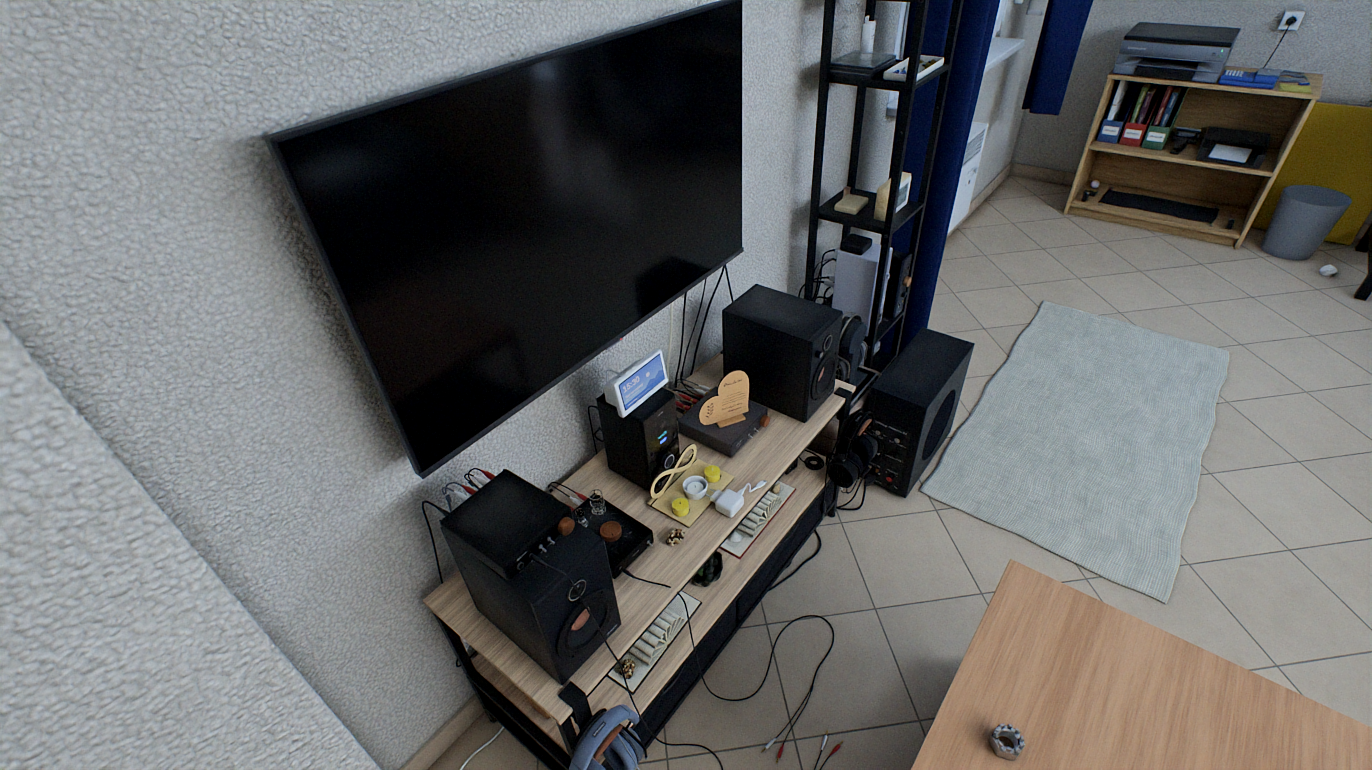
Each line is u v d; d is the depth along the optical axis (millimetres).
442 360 1038
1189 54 2971
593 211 1184
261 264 890
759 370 1659
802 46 1750
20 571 500
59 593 526
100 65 696
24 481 482
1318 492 2053
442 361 1038
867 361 2129
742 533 1742
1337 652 1660
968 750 1115
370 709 1358
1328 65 3011
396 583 1290
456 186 947
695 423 1615
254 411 953
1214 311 2838
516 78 962
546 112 1025
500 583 1067
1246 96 3197
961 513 2068
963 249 3390
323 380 1020
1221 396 2418
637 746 1259
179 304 831
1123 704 1159
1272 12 3032
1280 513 1999
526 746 1513
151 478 877
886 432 2009
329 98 883
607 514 1411
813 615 1819
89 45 684
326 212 817
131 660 589
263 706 718
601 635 1146
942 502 2102
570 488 1534
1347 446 2194
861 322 1892
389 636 1326
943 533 2013
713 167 1425
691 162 1358
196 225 815
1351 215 3143
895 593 1861
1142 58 3177
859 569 1930
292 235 908
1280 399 2388
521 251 1085
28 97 663
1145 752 1097
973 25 1797
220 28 765
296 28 825
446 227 958
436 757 1578
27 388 465
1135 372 2546
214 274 850
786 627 1799
